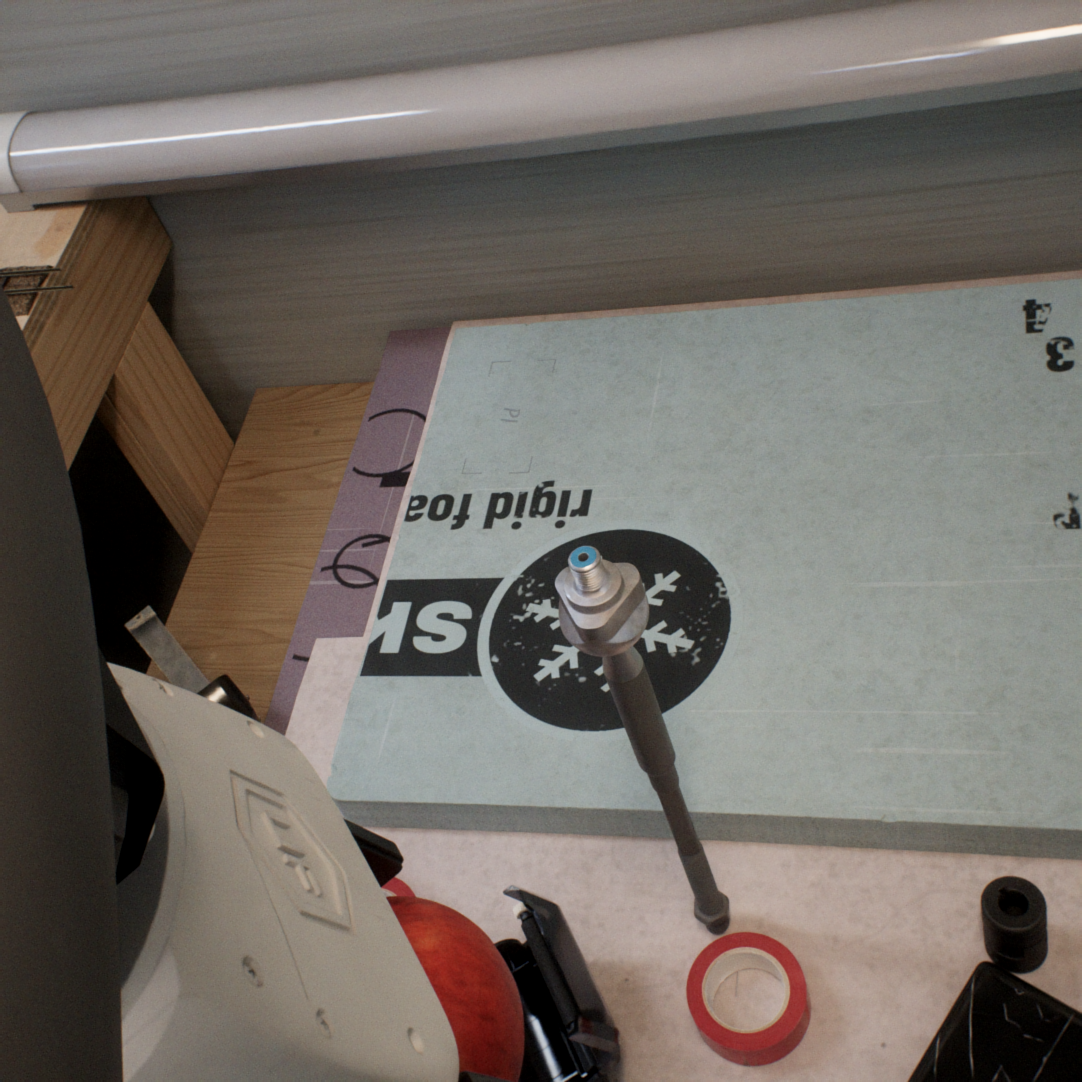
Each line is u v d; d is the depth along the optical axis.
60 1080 0.105
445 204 1.057
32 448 0.136
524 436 0.979
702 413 0.950
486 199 1.046
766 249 1.038
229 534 1.147
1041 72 0.825
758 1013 0.736
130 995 0.248
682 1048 0.735
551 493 0.941
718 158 0.986
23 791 0.109
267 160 0.966
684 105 0.879
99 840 0.124
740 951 0.736
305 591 1.089
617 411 0.971
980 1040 0.692
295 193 1.074
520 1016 0.410
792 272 1.050
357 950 0.309
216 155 0.972
